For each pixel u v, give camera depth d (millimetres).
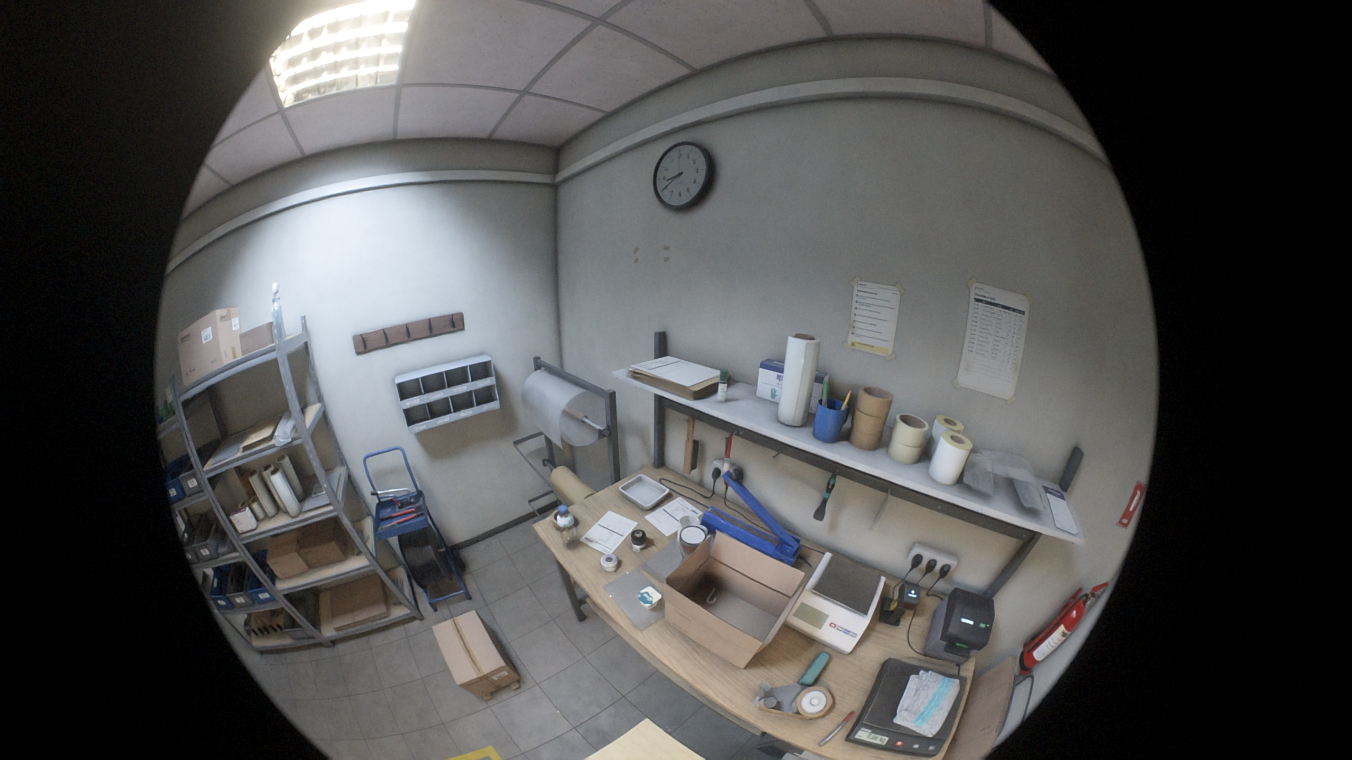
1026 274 350
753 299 1033
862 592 677
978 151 332
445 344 1550
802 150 735
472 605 1396
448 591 1443
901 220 603
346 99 375
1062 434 296
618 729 791
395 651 851
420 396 1367
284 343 589
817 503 1009
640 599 802
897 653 478
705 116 882
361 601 963
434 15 239
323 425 1030
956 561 568
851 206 698
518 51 596
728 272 1075
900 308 682
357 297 1086
